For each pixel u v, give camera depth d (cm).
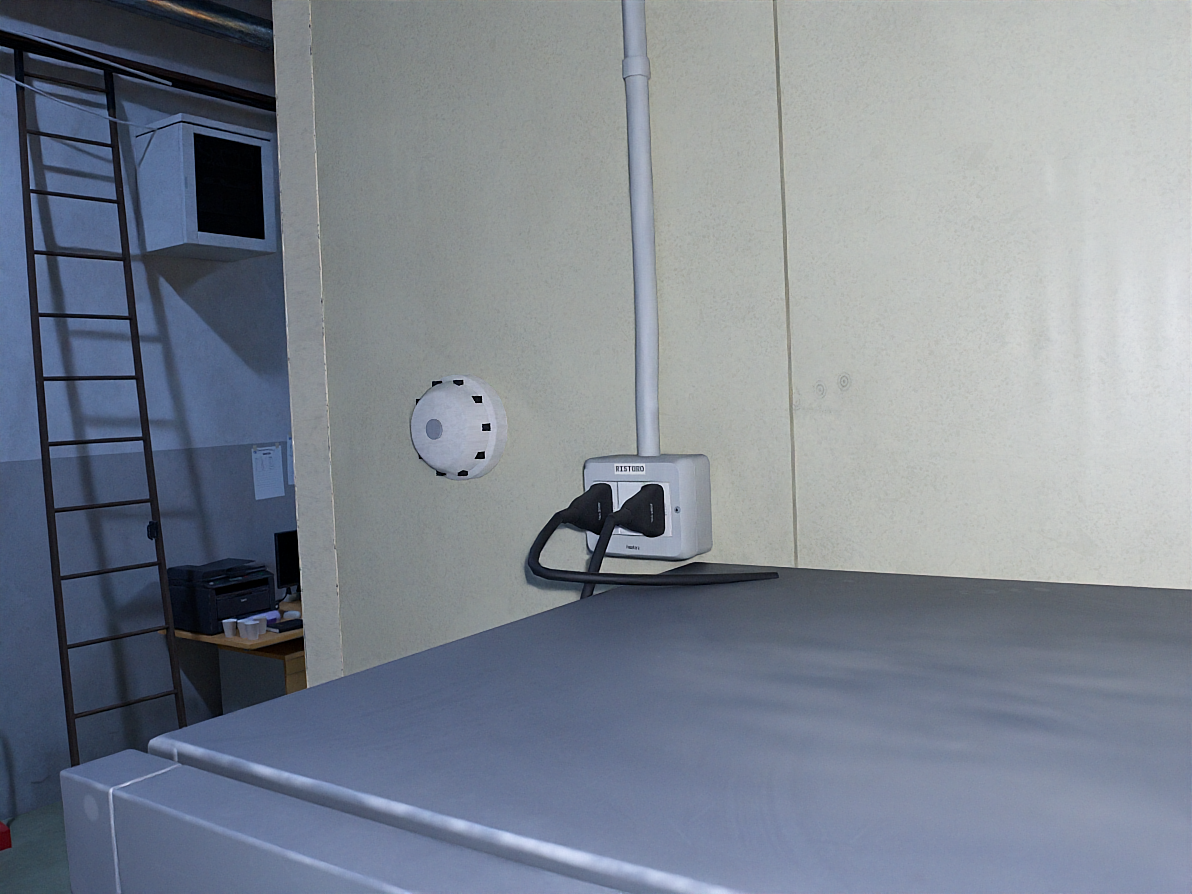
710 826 32.6
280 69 112.1
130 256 514.8
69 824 40.5
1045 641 53.7
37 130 473.7
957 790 34.4
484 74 96.2
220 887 34.7
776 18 80.0
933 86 72.9
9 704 460.2
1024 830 31.0
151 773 40.2
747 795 35.0
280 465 593.8
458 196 98.9
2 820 455.7
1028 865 28.7
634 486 83.5
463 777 37.9
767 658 53.2
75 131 489.7
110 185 505.4
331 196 109.0
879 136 75.4
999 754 37.6
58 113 482.3
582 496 82.2
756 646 55.8
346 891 31.0
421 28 100.3
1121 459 67.5
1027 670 48.4
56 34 480.9
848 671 50.0
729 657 53.8
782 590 71.3
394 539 106.6
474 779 37.7
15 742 462.0
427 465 103.3
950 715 42.4
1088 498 68.8
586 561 92.9
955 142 72.3
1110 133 66.5
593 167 89.9
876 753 38.5
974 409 72.8
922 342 74.6
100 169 500.9
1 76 443.2
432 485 103.1
